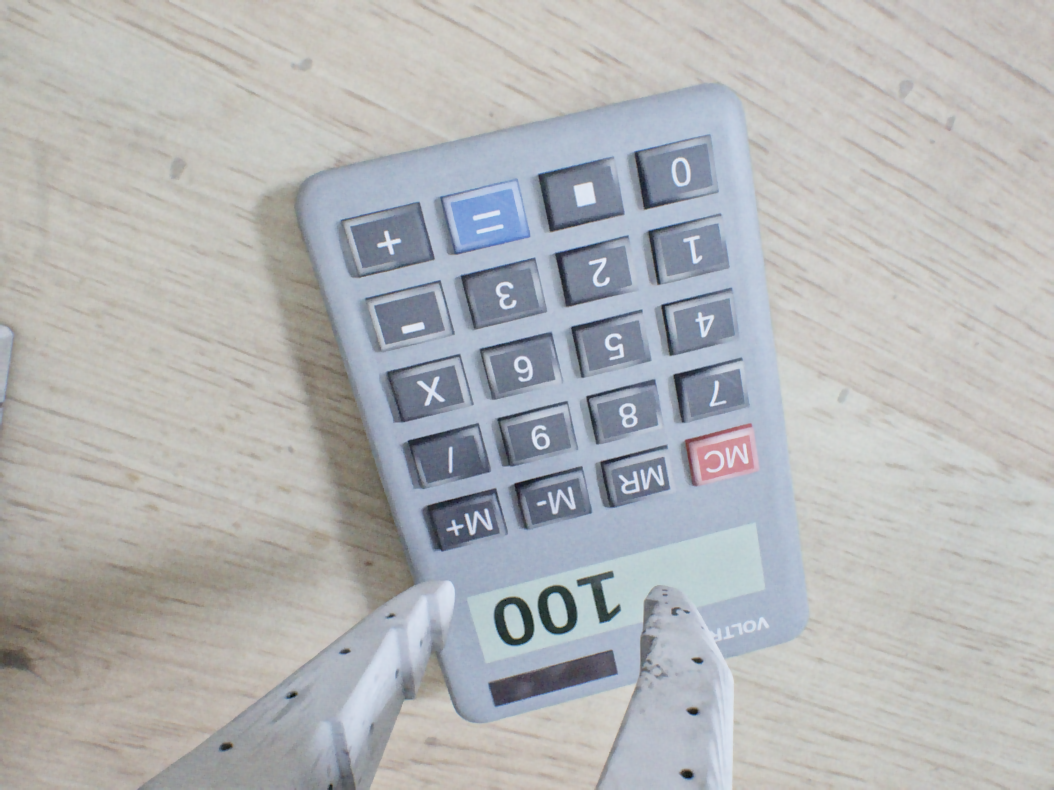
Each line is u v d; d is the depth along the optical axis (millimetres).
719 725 81
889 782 231
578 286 146
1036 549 207
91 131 141
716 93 141
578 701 204
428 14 142
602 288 147
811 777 226
